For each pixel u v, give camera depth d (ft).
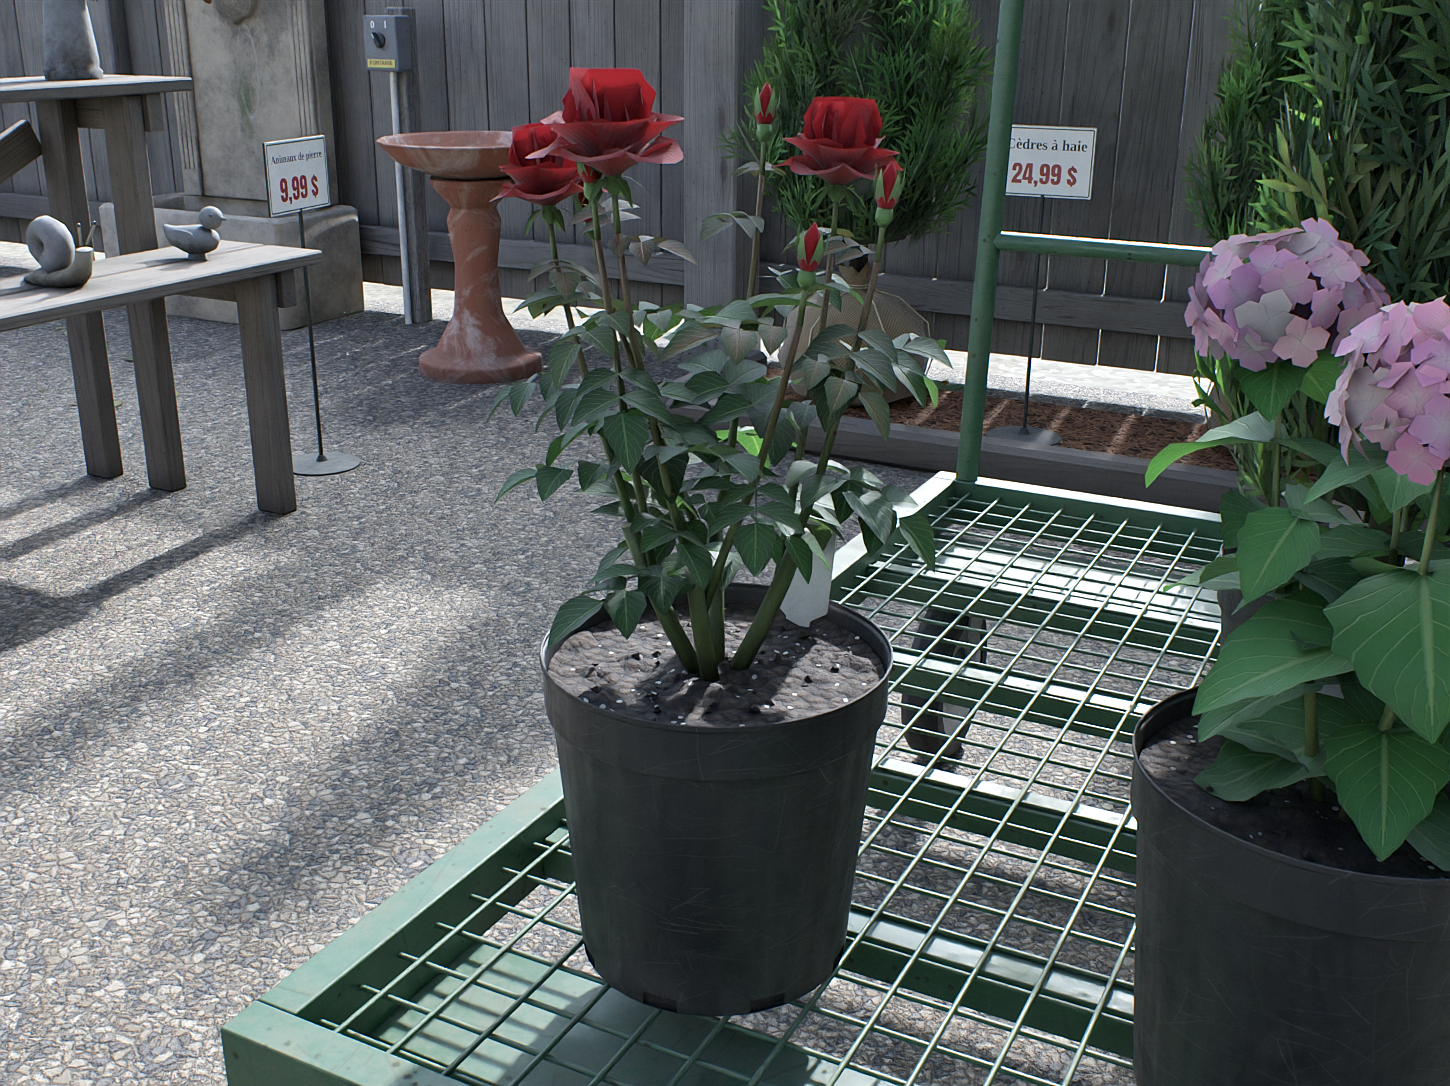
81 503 8.808
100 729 6.106
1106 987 2.987
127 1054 4.232
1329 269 2.378
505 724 6.184
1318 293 2.339
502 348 11.739
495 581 7.691
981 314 5.809
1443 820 2.346
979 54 9.477
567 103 2.341
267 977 4.574
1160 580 5.150
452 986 3.208
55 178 8.654
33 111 15.895
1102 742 6.076
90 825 5.399
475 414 10.748
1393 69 2.951
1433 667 1.950
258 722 6.179
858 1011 4.448
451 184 11.236
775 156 10.180
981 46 11.089
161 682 6.529
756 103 2.815
